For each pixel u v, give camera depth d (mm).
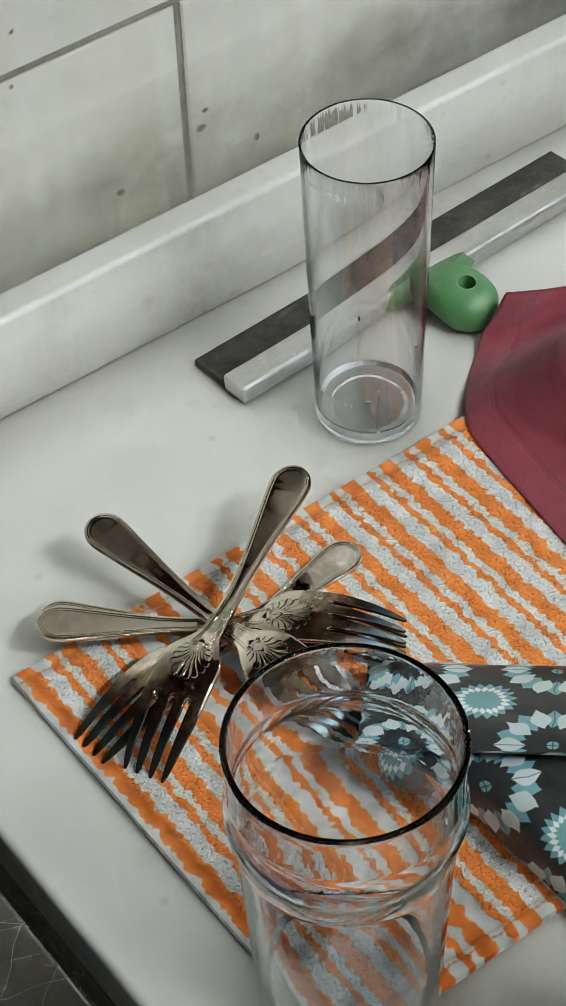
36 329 1071
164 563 994
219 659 954
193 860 916
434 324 1131
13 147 1048
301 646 959
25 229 1083
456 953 883
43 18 1013
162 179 1121
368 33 1151
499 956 886
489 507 1041
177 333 1132
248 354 1112
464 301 1110
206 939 895
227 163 1143
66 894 911
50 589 1021
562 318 1117
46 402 1102
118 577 1025
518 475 1052
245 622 977
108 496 1059
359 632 973
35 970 888
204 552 1033
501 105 1188
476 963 880
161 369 1115
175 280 1111
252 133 1142
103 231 1117
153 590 1019
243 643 964
